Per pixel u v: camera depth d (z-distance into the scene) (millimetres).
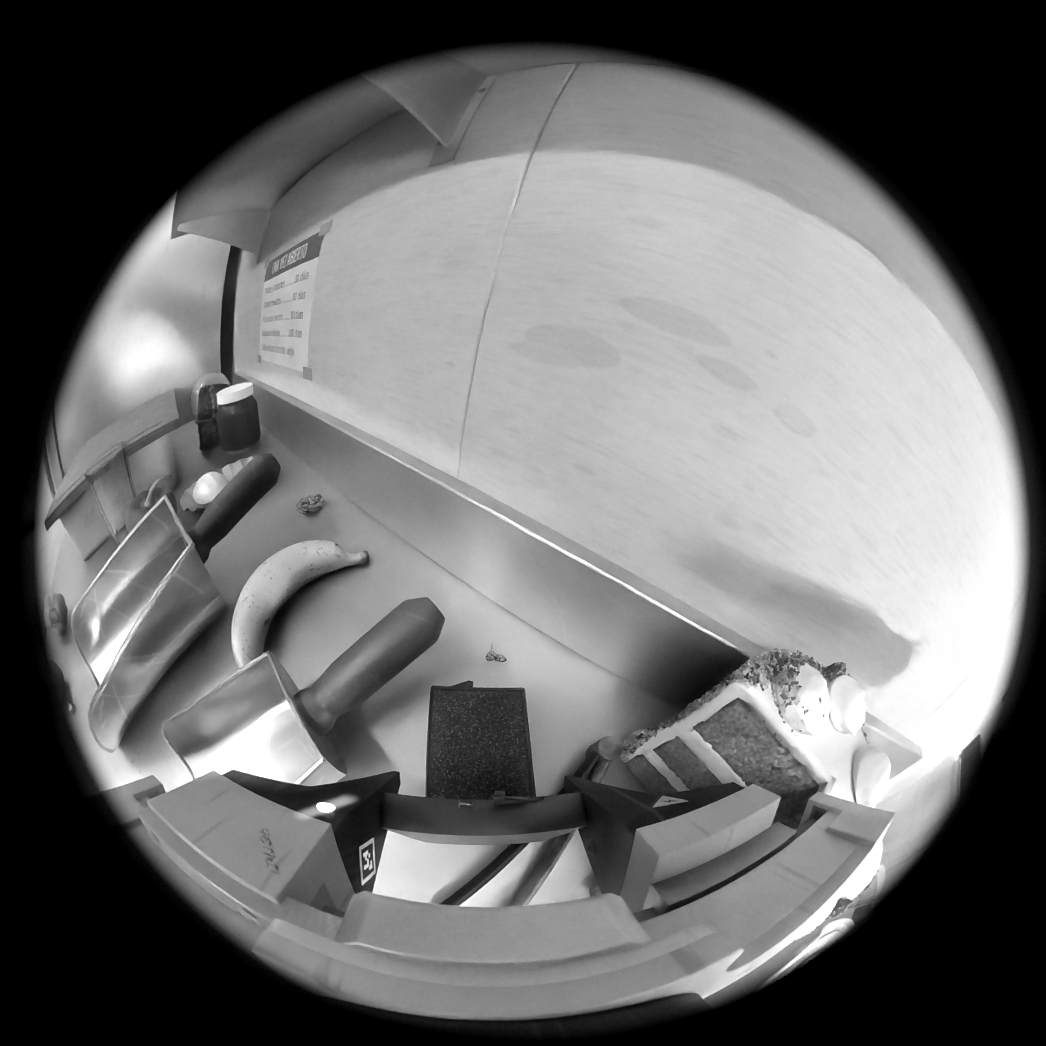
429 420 240
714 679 191
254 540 240
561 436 192
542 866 106
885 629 114
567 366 167
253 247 221
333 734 147
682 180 69
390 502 284
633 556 207
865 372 75
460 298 173
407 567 277
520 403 195
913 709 94
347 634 207
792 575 150
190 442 335
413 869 96
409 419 251
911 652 97
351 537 286
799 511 134
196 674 122
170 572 101
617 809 58
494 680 215
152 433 155
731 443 141
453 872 101
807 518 132
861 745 74
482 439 224
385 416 265
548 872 101
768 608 168
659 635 199
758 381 117
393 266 178
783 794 81
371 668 143
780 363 106
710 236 86
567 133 67
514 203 118
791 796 77
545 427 195
